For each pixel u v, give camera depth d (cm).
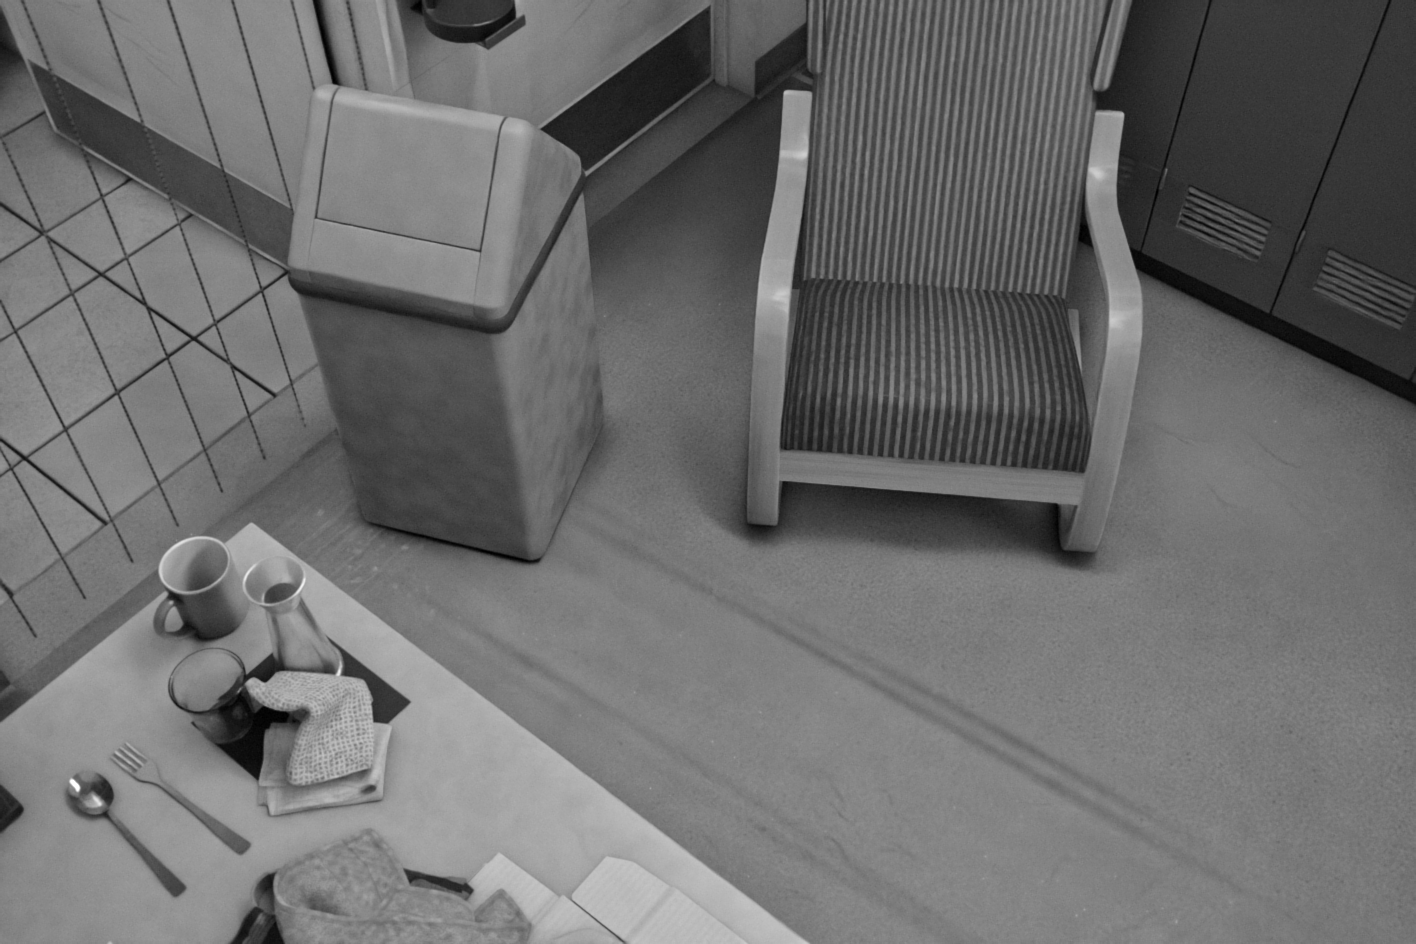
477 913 154.1
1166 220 306.6
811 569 275.7
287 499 286.3
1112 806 245.8
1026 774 249.5
